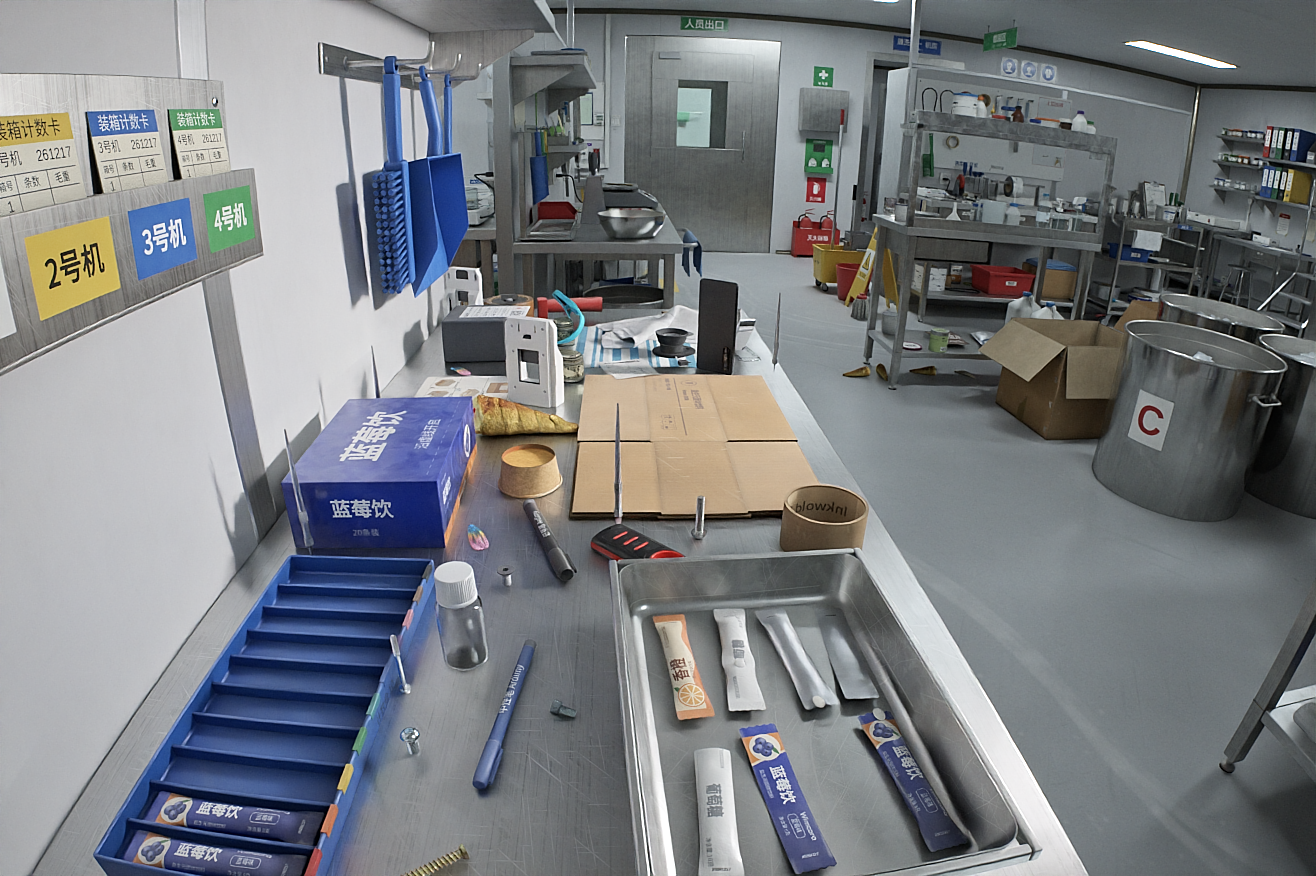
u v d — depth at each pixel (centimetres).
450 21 113.5
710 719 48.7
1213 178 662.4
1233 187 633.4
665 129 669.2
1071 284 490.4
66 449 39.9
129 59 42.7
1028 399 310.3
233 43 57.4
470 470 84.1
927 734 45.5
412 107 118.7
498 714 47.9
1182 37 455.7
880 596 55.8
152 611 49.1
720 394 107.7
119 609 44.9
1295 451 230.4
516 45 127.7
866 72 655.8
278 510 73.0
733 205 703.5
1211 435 218.5
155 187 44.8
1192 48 486.4
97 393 43.2
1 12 29.3
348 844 37.9
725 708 49.8
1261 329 271.0
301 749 43.9
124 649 45.1
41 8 32.6
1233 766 127.6
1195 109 672.1
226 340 61.6
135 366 47.7
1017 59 651.8
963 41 644.4
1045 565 207.8
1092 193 504.4
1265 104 569.4
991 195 502.0
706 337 117.9
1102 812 123.1
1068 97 473.1
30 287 33.0
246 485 65.8
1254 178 601.8
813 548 66.7
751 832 39.9
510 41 127.3
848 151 688.8
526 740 46.9
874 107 1007.8
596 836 39.9
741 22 632.5
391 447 72.2
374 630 56.2
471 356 121.6
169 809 37.1
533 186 247.2
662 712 49.3
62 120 36.1
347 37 85.5
